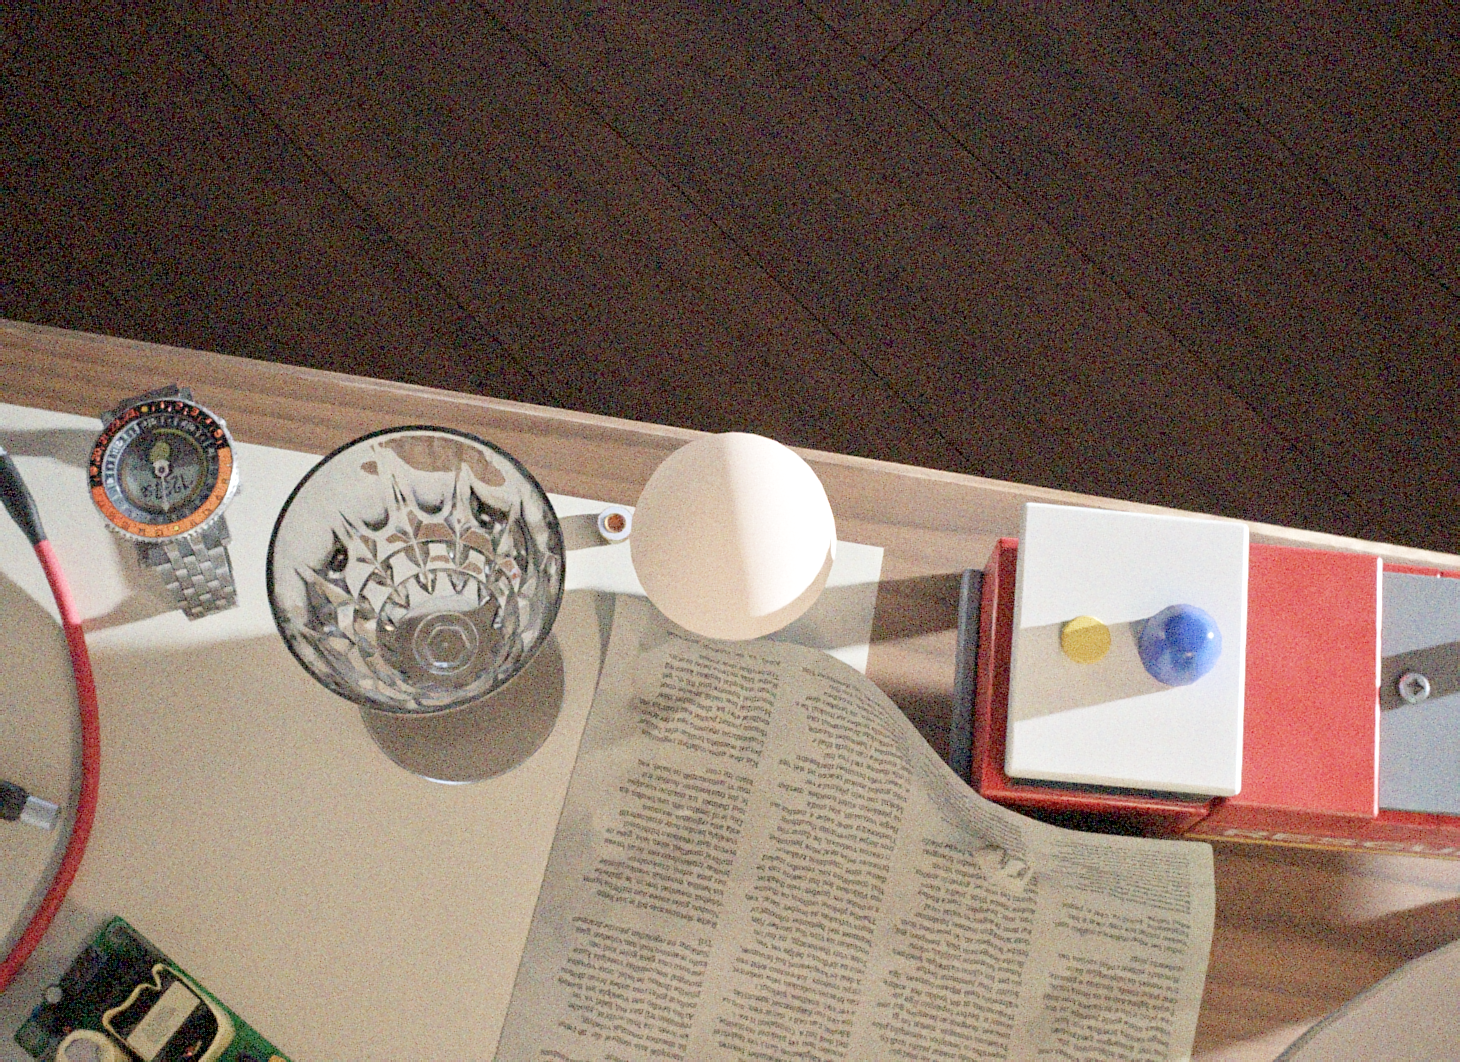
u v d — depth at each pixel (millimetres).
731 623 640
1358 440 1671
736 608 634
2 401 747
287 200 1705
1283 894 711
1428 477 1664
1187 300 1700
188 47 1741
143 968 664
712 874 707
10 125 1718
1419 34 1773
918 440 1662
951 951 703
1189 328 1694
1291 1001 701
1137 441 1667
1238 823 664
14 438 743
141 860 704
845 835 711
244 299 1681
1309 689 648
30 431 744
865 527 742
